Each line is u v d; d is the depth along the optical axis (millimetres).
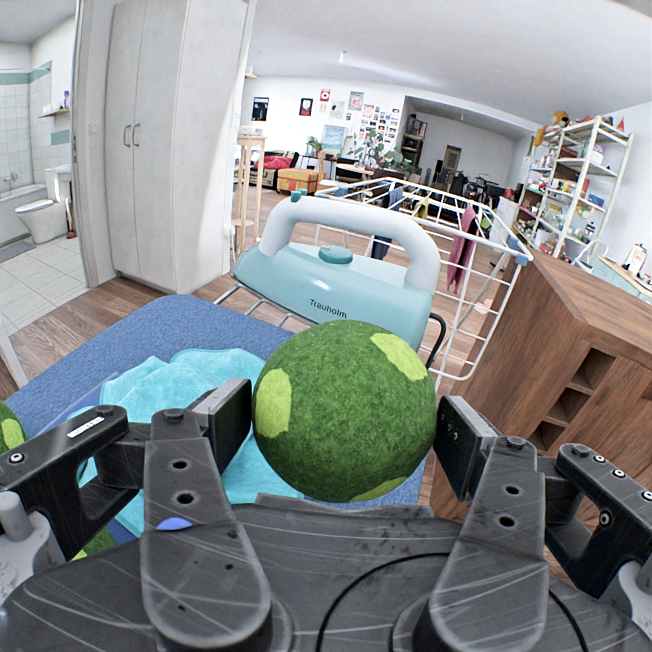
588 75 1677
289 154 5831
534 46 1665
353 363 92
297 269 371
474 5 1400
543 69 2031
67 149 2328
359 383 89
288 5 1990
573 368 550
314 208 336
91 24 967
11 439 118
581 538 52
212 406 85
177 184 1563
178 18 996
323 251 365
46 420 182
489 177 6840
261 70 4998
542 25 1297
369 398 87
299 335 110
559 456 63
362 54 3358
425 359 1833
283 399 93
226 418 90
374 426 86
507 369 808
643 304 829
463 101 4576
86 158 1468
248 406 114
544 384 593
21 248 2352
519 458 61
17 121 2189
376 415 87
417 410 93
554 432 667
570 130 2409
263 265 396
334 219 334
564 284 694
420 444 94
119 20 1051
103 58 1184
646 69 1085
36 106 2197
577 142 2496
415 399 93
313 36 2858
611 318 567
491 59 2332
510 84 2876
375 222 320
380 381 90
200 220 1879
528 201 3904
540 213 3089
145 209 1659
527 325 749
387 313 335
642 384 492
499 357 908
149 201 1619
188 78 1248
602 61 1338
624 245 1970
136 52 1148
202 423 80
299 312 387
